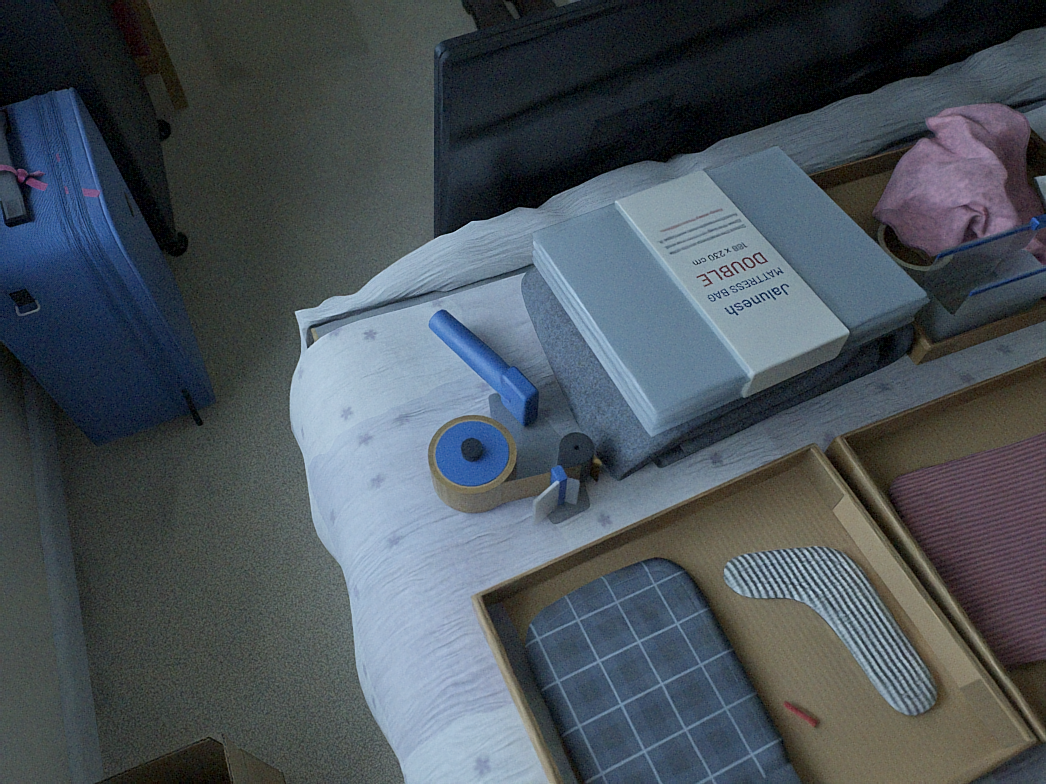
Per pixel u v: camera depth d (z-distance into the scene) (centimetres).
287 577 138.4
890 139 126.1
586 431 87.0
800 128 120.8
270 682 129.1
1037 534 82.7
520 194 114.3
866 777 71.3
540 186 114.9
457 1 228.2
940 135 106.2
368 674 86.1
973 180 96.3
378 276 107.4
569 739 71.2
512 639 77.1
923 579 78.5
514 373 86.5
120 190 127.5
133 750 123.5
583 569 80.9
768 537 83.1
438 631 77.8
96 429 141.7
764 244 88.4
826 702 74.6
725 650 75.3
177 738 124.5
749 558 81.1
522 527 83.8
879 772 71.5
